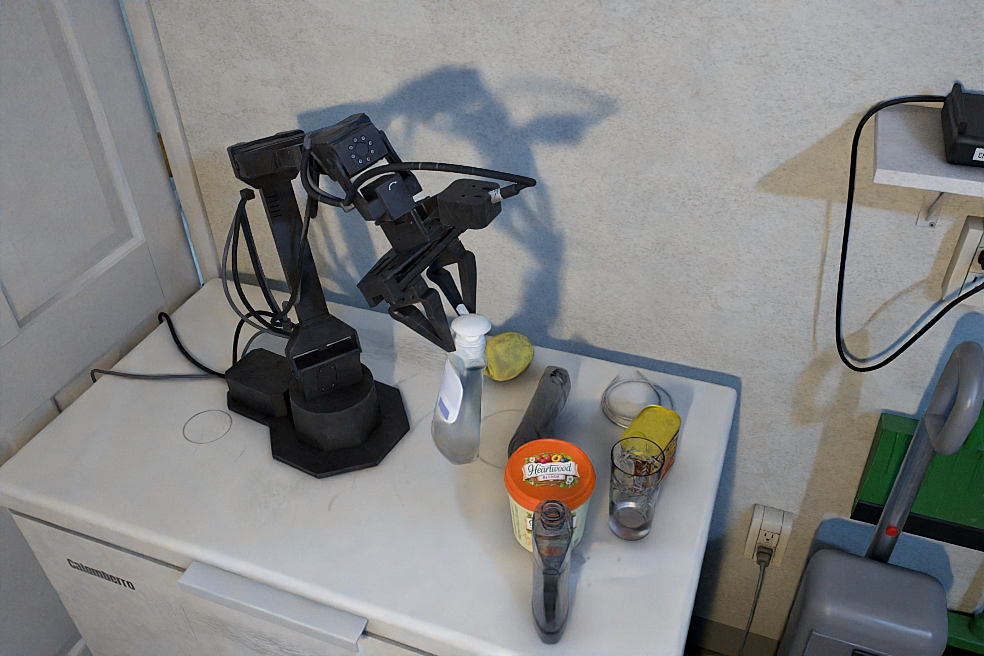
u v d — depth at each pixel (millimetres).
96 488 1179
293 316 1492
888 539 1253
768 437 1456
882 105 1041
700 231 1269
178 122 1508
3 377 1345
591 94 1203
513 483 1012
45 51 1297
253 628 1163
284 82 1385
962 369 980
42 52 1292
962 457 1290
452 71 1262
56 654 1594
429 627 991
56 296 1421
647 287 1363
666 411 1155
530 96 1239
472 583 1036
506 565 1056
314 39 1316
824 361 1324
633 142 1223
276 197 1093
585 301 1426
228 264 1699
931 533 1365
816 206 1180
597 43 1156
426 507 1134
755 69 1100
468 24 1208
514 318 1506
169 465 1211
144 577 1195
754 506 1554
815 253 1222
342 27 1285
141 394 1337
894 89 1053
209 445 1241
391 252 813
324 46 1317
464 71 1254
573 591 1022
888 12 1006
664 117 1184
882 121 1018
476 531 1100
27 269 1349
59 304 1421
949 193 1009
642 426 1133
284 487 1171
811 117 1110
